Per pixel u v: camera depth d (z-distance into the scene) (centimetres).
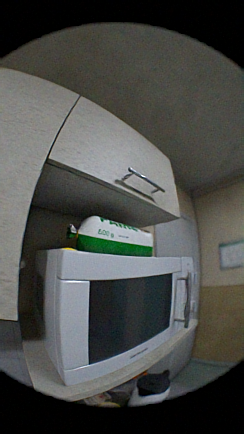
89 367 12.3
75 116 33.0
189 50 29.4
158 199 48.5
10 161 19.6
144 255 47.6
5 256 16.2
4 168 18.7
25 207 20.4
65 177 32.1
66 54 38.1
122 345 18.2
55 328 14.9
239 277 101.3
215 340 87.3
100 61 45.9
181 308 32.0
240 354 49.8
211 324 103.3
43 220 50.9
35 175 22.7
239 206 122.1
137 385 19.2
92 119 37.4
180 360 84.6
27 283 39.9
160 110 79.4
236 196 127.0
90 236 36.1
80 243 37.8
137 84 61.5
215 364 64.5
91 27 21.6
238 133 77.0
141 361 18.3
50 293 18.7
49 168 28.4
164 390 14.7
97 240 35.7
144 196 43.1
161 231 103.2
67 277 16.3
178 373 74.0
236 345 62.3
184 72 46.0
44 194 40.8
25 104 22.8
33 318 34.0
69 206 49.8
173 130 95.4
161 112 80.9
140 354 18.8
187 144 107.2
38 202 46.9
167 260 31.8
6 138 19.3
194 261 137.3
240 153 97.8
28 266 42.2
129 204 46.3
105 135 39.1
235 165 116.8
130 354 17.5
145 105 77.1
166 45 30.7
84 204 47.7
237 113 59.5
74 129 31.6
